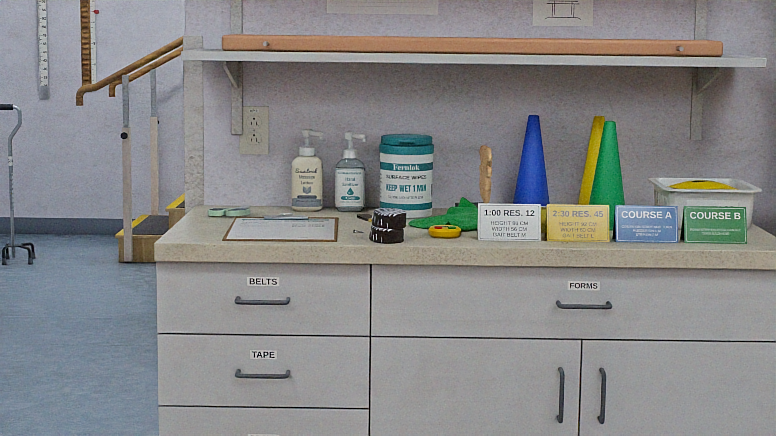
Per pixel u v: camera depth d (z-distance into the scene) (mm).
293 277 2720
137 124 8346
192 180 3233
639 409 2755
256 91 3204
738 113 3203
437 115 3209
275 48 2984
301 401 2758
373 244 2709
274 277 2720
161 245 2697
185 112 3210
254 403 2759
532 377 2747
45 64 8278
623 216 2780
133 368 5246
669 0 3166
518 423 2761
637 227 2776
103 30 8263
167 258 2701
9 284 6846
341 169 3139
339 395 2755
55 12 8249
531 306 2725
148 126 8348
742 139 3212
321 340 2739
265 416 2763
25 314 6166
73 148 8371
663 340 2742
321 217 3042
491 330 2733
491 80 3196
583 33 3178
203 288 2725
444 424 2763
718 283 2715
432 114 3209
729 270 2711
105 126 8350
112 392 4909
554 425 2761
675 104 3201
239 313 2732
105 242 8146
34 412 4650
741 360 2738
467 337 2747
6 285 6820
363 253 2696
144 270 7266
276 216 3000
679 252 2691
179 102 8324
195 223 2955
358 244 2706
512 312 2727
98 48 8279
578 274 2715
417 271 2716
